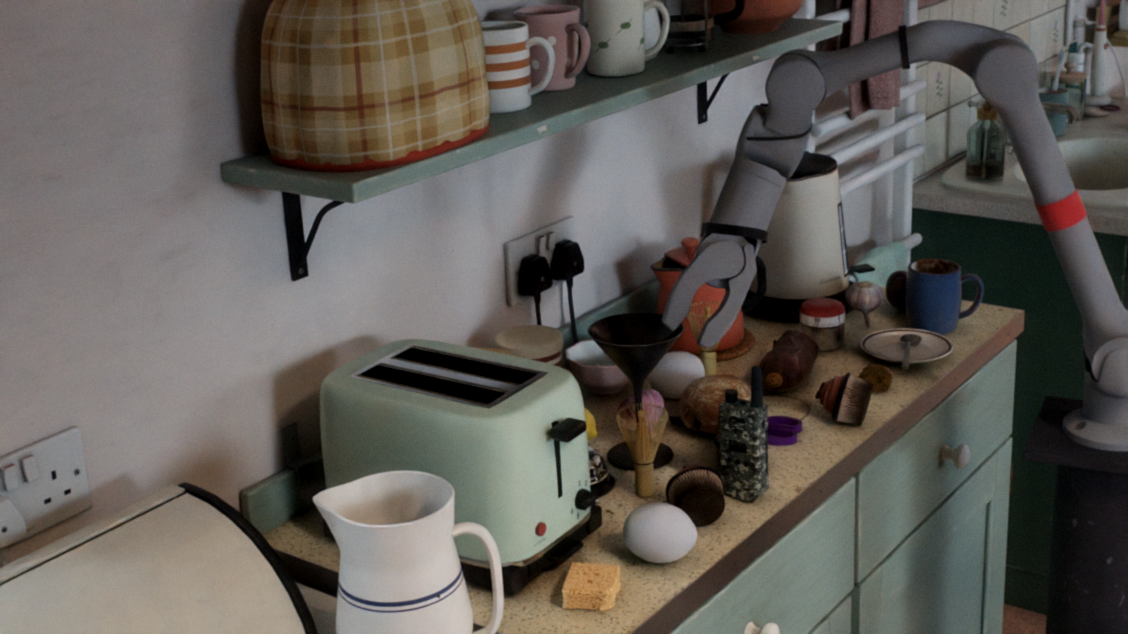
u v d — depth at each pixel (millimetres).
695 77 1928
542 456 1513
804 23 2232
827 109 2681
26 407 1421
